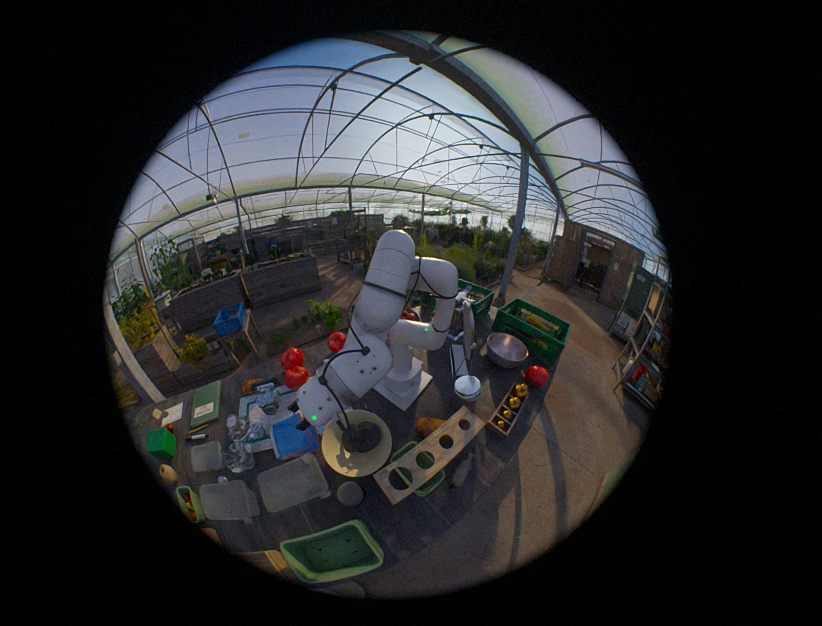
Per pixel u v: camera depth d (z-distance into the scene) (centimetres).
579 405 103.7
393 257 28.1
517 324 77.6
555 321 78.1
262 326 232.5
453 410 54.3
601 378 119.5
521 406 48.5
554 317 78.3
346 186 537.6
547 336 64.0
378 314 25.1
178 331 198.3
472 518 56.7
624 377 84.9
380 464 35.7
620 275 230.2
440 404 56.9
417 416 53.3
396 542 20.9
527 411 49.2
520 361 61.3
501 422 44.2
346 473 33.3
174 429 31.1
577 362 151.2
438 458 33.3
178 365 112.3
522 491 62.4
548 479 61.9
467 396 48.2
